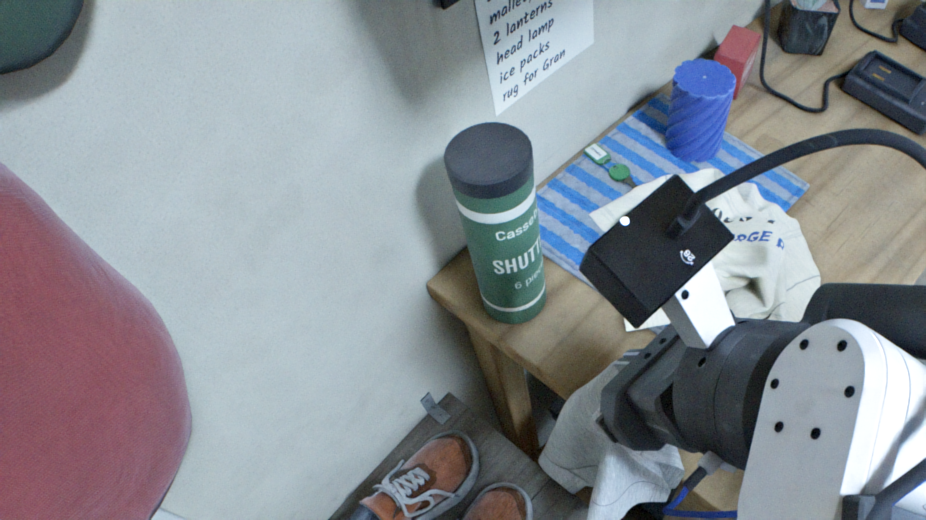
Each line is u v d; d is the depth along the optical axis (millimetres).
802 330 299
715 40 754
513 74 523
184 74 295
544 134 631
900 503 277
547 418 1313
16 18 182
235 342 483
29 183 261
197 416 499
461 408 861
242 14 296
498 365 816
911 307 252
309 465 702
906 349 264
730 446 323
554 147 664
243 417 553
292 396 596
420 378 785
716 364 321
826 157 714
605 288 312
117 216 322
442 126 506
